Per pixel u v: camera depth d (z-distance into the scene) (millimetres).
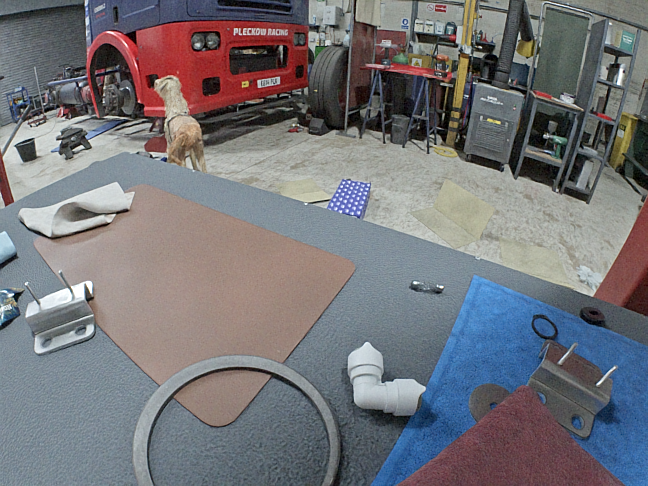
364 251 333
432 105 3760
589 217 2182
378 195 2278
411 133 3728
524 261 1650
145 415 166
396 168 2745
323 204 2136
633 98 3761
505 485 121
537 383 185
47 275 273
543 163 3315
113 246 321
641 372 177
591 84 1975
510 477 125
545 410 153
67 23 6632
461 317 250
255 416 180
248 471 149
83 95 3837
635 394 162
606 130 4341
